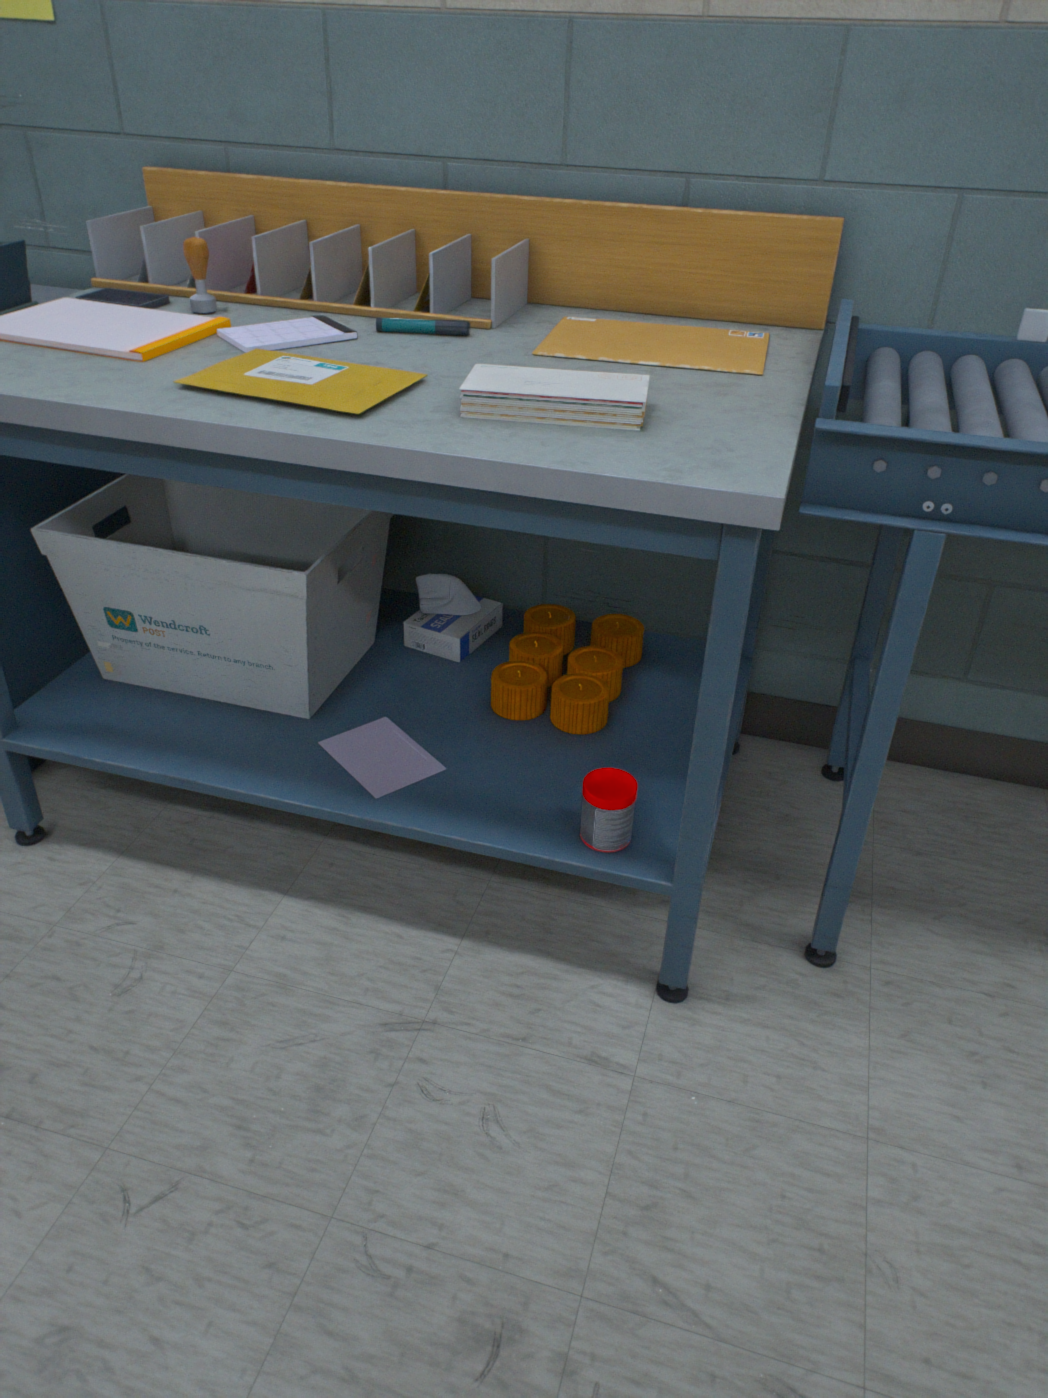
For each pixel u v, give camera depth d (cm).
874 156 156.9
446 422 125.6
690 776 133.5
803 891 175.7
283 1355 113.7
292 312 168.4
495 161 172.1
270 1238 124.2
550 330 163.4
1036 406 136.5
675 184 166.3
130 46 179.7
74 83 185.6
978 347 156.8
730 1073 145.0
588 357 149.6
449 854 181.0
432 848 182.2
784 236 161.8
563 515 121.1
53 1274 120.3
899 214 159.8
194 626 169.1
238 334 152.6
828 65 152.9
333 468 121.7
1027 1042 151.0
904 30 148.4
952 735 200.8
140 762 163.9
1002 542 180.1
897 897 175.1
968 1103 142.2
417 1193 129.2
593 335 159.5
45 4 179.9
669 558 199.1
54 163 194.2
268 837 183.5
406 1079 142.8
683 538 118.3
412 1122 137.3
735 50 155.2
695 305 170.6
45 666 190.9
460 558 212.2
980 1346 116.5
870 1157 135.0
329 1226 125.5
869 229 161.9
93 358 143.6
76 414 128.1
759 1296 120.1
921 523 124.2
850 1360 114.8
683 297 170.5
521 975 158.7
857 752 143.0
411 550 214.5
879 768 141.4
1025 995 158.3
